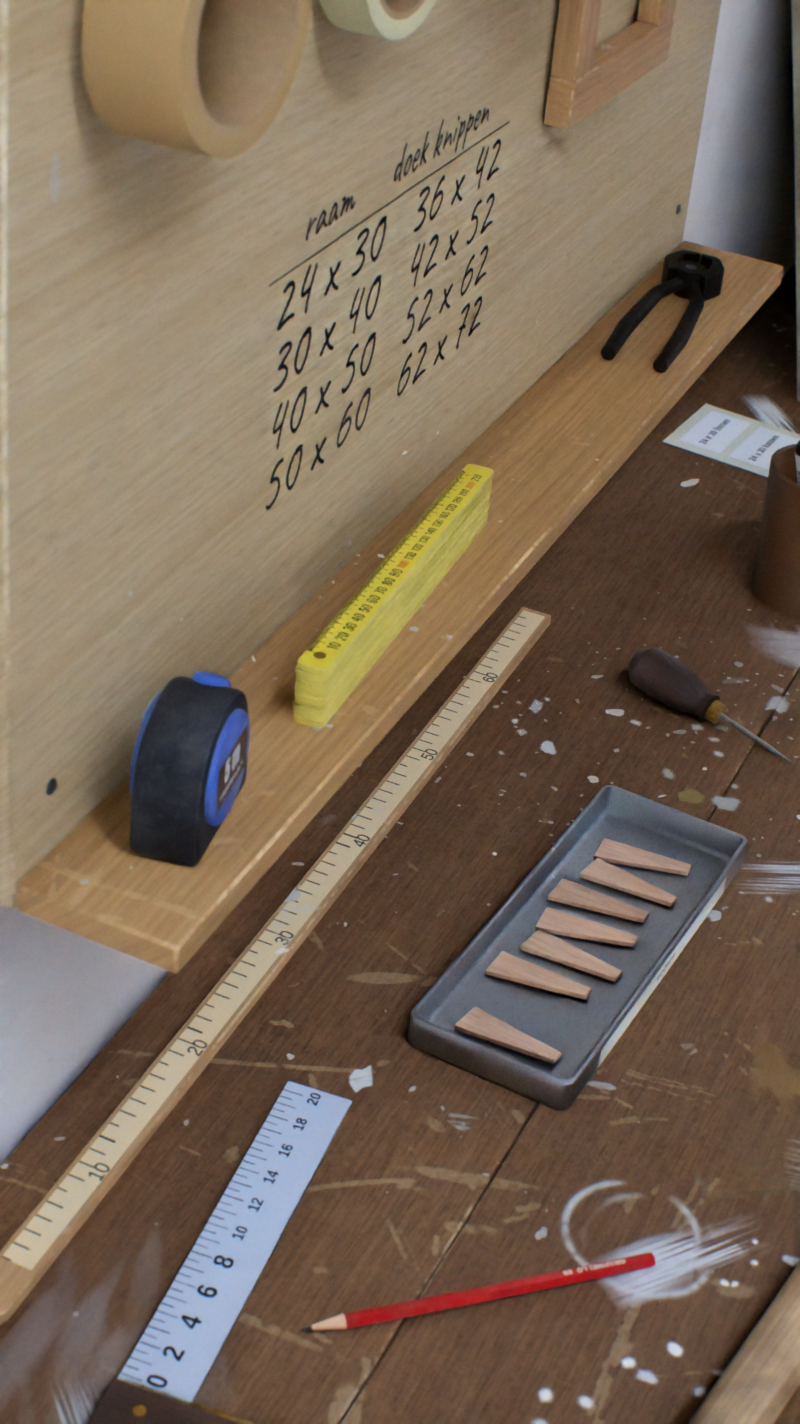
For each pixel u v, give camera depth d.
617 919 1.208
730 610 1.507
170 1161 1.028
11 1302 0.937
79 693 0.906
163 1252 0.980
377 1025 1.123
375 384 1.107
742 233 1.852
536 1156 1.054
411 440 1.185
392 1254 0.993
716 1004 1.160
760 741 1.362
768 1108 1.096
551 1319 0.968
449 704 1.362
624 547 1.567
